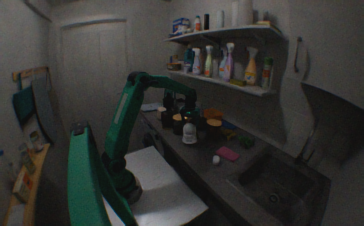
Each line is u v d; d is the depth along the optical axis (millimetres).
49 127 839
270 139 871
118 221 430
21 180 229
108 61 1470
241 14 585
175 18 1489
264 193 678
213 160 714
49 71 988
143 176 687
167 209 517
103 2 1046
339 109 415
